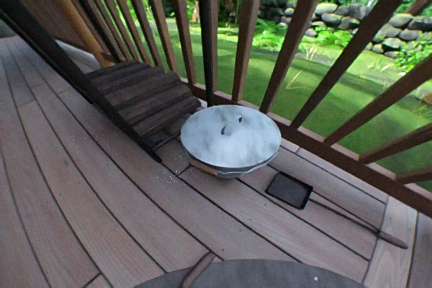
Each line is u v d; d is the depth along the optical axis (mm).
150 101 472
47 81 1037
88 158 574
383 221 436
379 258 367
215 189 512
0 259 332
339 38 2260
